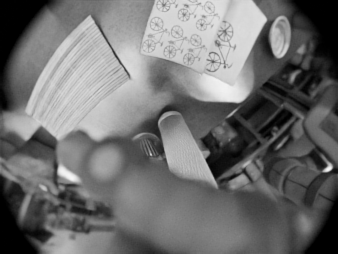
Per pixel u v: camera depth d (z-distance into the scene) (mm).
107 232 2427
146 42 95
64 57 72
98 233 2159
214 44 116
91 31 65
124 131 204
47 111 108
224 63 139
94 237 1941
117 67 112
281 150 973
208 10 73
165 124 159
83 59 87
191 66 128
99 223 2487
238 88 192
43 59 60
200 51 114
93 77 109
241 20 82
